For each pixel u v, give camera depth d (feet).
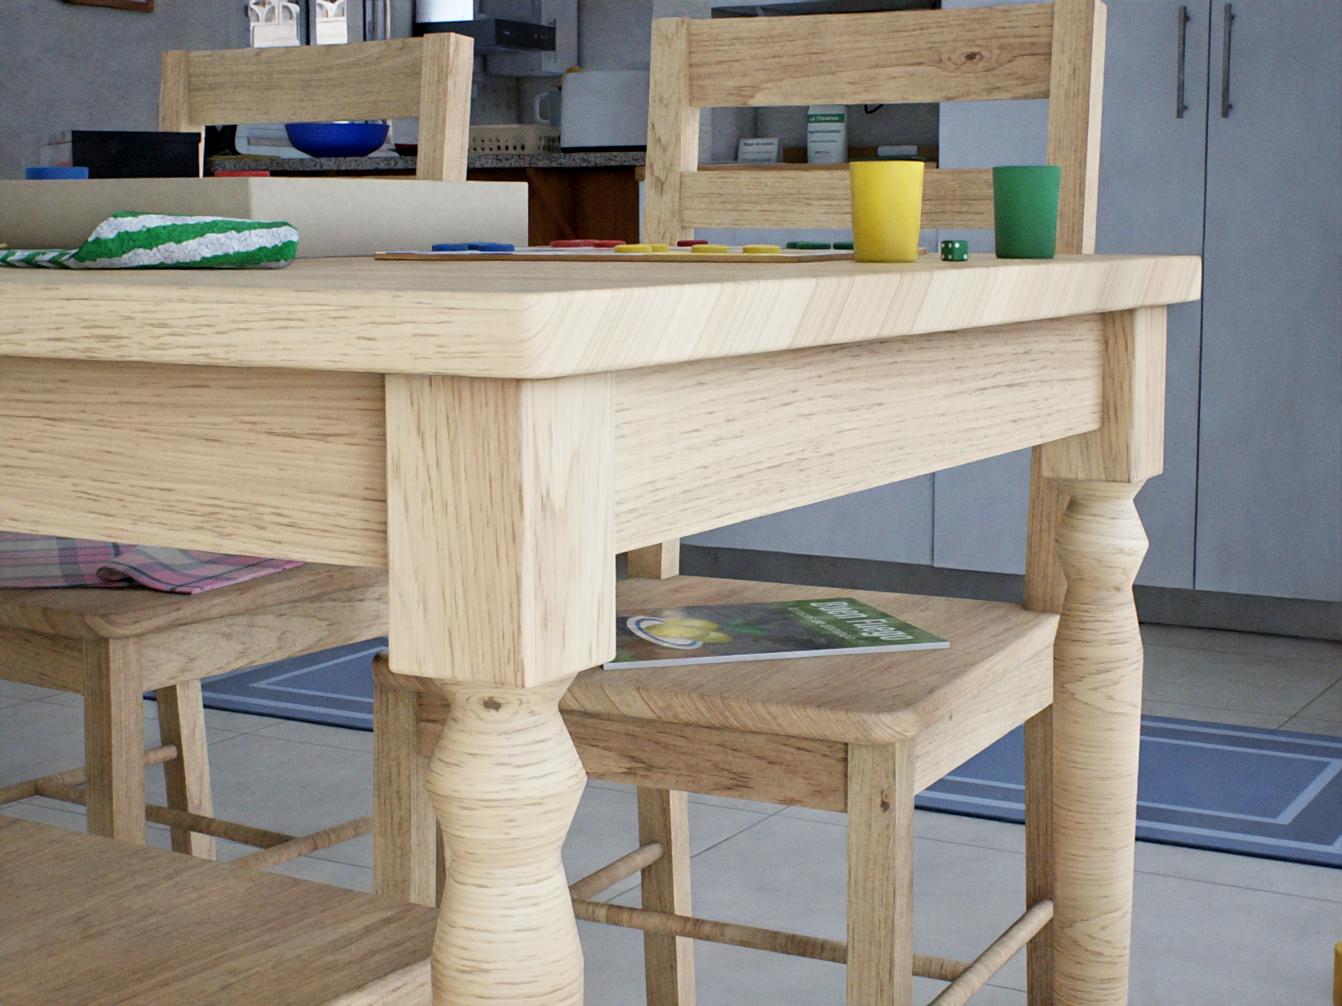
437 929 2.747
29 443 3.053
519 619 2.570
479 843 2.668
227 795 9.601
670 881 6.506
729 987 7.205
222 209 4.374
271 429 2.827
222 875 3.492
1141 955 7.511
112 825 5.844
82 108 23.246
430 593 2.633
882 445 3.600
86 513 3.011
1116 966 4.747
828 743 4.741
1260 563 13.055
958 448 3.889
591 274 3.202
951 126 13.761
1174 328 13.171
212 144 18.457
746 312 2.876
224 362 2.686
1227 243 12.954
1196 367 13.127
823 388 3.393
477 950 2.676
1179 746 10.383
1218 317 13.028
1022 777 9.814
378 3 32.159
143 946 3.153
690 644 5.283
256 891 3.409
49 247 4.665
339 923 3.254
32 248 4.695
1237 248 12.927
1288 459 12.905
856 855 4.704
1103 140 13.272
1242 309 12.950
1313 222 12.687
